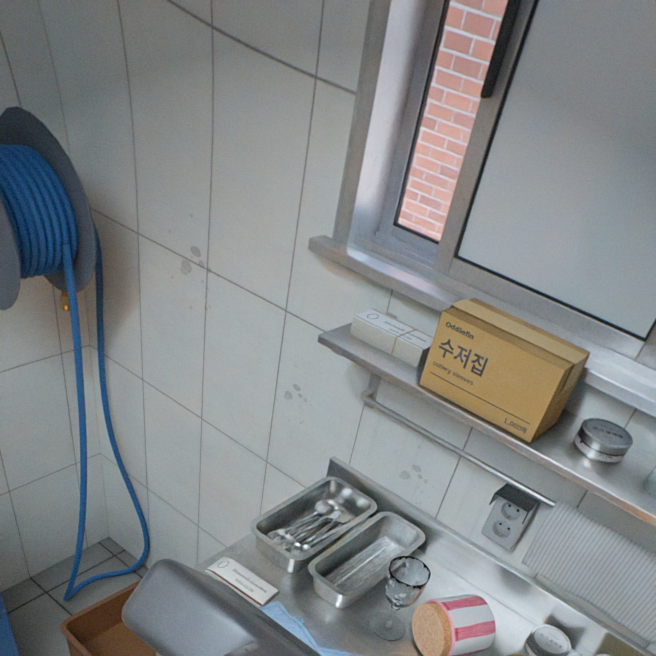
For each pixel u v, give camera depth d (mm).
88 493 2285
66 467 2136
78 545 1945
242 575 1278
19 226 1270
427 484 1365
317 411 1464
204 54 1205
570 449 999
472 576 1384
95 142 1492
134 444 2045
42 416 1944
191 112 1280
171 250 1507
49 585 2289
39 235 1306
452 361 999
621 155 901
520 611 1348
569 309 1032
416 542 1362
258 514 1806
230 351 1550
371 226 1223
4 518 2056
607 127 899
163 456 1971
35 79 1455
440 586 1375
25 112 1291
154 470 2046
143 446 2016
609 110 892
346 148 1110
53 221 1315
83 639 2121
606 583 1125
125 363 1855
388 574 1147
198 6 1176
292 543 1358
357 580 1319
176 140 1337
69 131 1530
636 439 1042
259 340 1471
